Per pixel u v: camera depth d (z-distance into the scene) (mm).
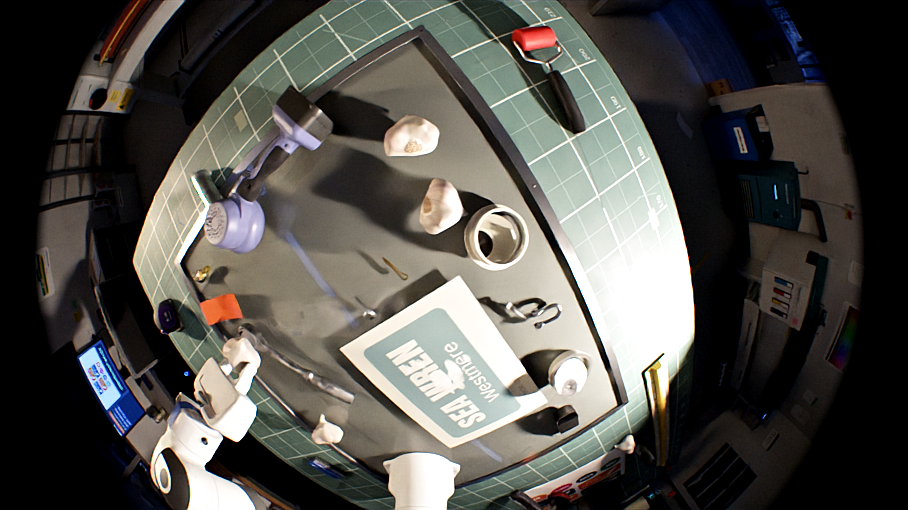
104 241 485
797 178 453
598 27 1012
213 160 303
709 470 1082
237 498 136
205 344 380
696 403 1946
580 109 325
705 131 1152
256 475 1108
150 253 322
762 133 702
